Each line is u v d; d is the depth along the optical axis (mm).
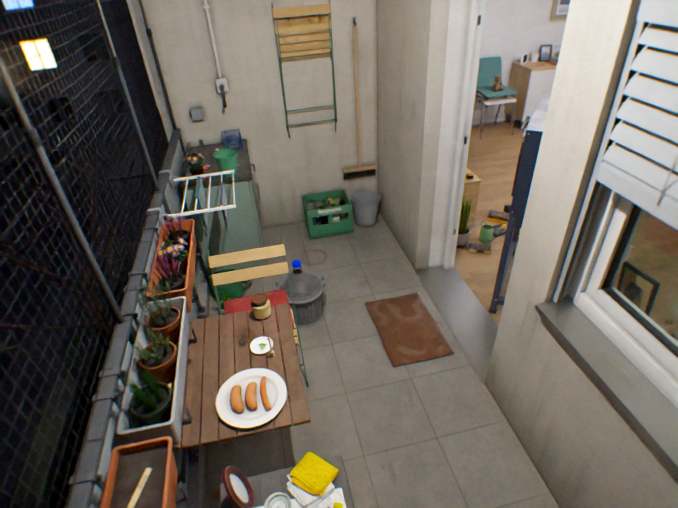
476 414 2306
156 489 1109
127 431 1228
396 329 2850
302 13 2989
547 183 1605
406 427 2272
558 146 1508
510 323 2058
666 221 1165
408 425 2281
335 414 2364
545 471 1958
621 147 1298
